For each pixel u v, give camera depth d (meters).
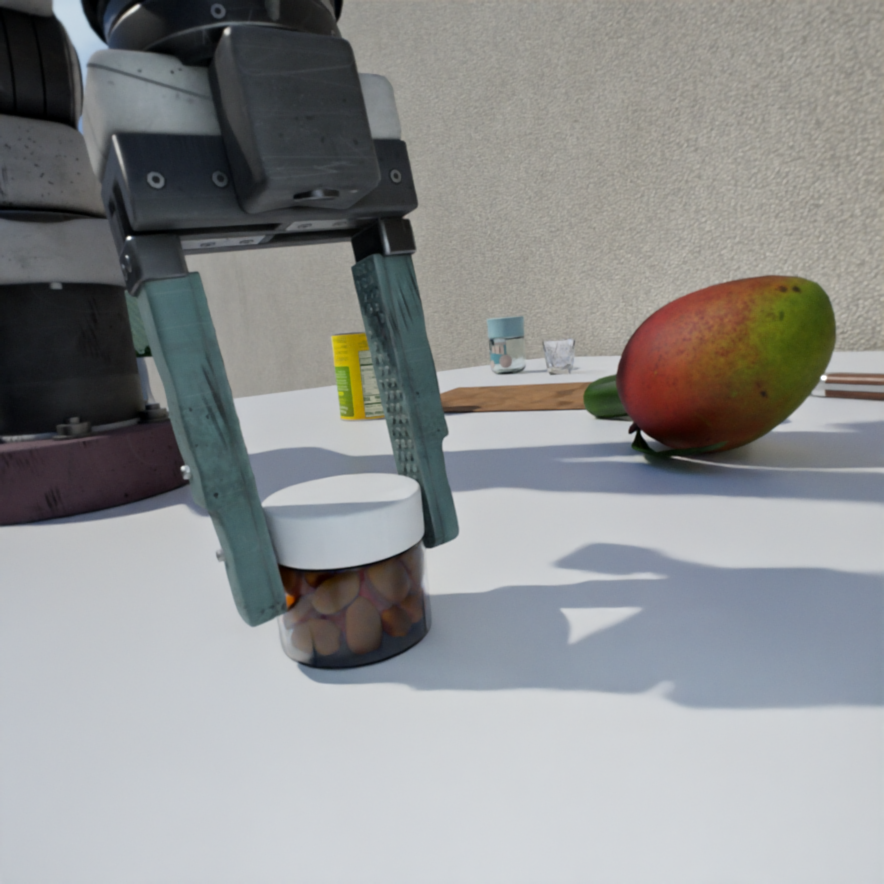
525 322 1.764
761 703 0.141
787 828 0.107
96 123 0.141
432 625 0.191
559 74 1.513
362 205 0.169
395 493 0.179
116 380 0.409
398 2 1.991
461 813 0.116
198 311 0.154
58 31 0.374
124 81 0.134
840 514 0.259
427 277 2.126
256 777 0.130
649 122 1.337
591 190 1.494
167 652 0.188
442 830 0.112
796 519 0.258
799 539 0.236
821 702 0.139
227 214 0.148
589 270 1.542
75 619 0.218
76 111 0.398
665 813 0.112
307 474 0.426
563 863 0.104
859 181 1.038
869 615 0.175
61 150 0.381
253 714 0.153
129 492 0.383
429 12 1.874
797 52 1.080
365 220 0.181
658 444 0.428
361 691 0.159
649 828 0.109
